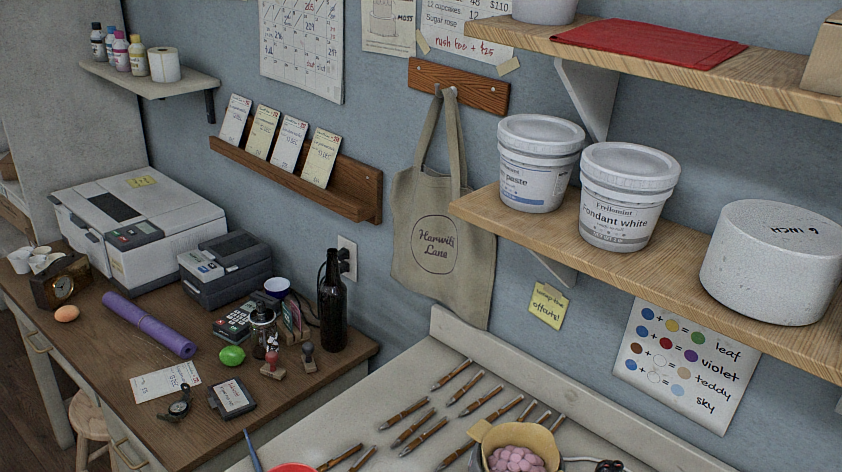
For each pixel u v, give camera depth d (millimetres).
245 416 1381
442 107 1232
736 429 1045
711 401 1053
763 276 736
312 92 1474
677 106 927
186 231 1775
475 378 1337
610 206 856
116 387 1435
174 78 1686
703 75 680
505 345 1323
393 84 1299
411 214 1352
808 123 822
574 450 1194
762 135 864
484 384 1339
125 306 1626
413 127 1304
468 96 1165
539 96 1078
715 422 1059
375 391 1302
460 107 1202
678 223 989
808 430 964
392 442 1186
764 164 875
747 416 1024
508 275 1269
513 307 1290
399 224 1406
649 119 962
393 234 1467
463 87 1165
